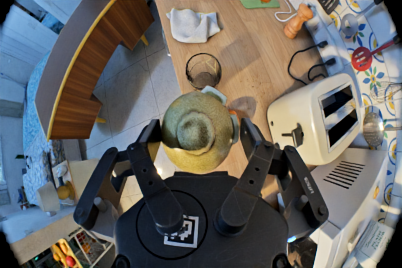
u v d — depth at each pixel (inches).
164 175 48.94
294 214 2.05
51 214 19.56
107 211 2.21
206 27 14.65
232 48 15.48
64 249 14.98
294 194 2.52
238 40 15.48
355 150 9.47
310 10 9.14
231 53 15.47
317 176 11.85
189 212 2.15
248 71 15.27
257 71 15.21
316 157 7.68
